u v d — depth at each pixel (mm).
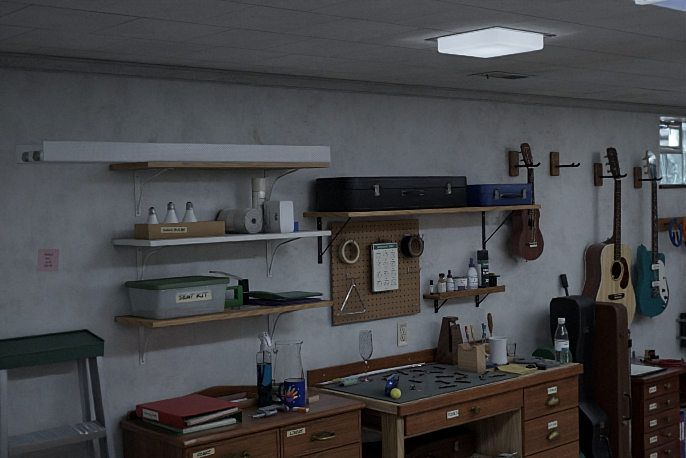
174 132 3714
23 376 3327
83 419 3419
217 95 3843
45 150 3120
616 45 3417
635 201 5839
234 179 3901
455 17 2791
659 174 6013
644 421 5186
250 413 3625
